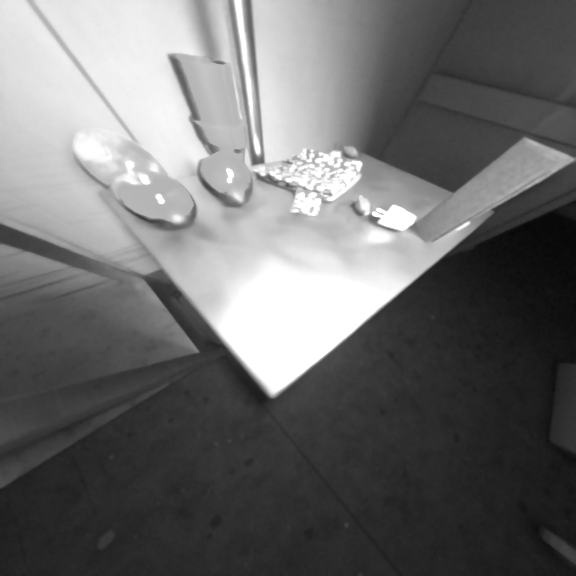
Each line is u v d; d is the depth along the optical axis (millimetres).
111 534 342
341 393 528
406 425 502
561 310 843
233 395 492
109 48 201
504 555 388
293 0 247
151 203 146
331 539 371
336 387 535
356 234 234
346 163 288
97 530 342
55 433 285
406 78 470
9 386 310
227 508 377
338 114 446
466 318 745
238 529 364
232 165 178
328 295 173
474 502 430
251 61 208
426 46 423
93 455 396
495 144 394
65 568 316
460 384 586
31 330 363
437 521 405
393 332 665
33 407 116
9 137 213
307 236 219
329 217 249
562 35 275
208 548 346
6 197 252
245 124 272
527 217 441
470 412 542
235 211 230
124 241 411
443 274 883
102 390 159
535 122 332
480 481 454
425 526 398
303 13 263
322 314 160
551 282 955
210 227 207
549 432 536
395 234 245
